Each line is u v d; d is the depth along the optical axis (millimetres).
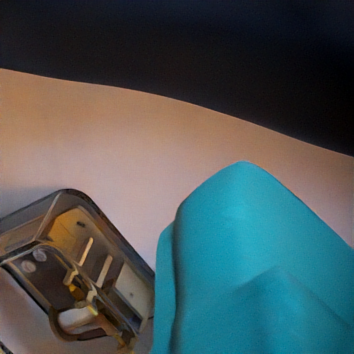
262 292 66
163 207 303
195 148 284
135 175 298
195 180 292
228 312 68
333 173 274
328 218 285
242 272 74
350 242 288
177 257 82
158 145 288
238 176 87
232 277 74
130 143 291
